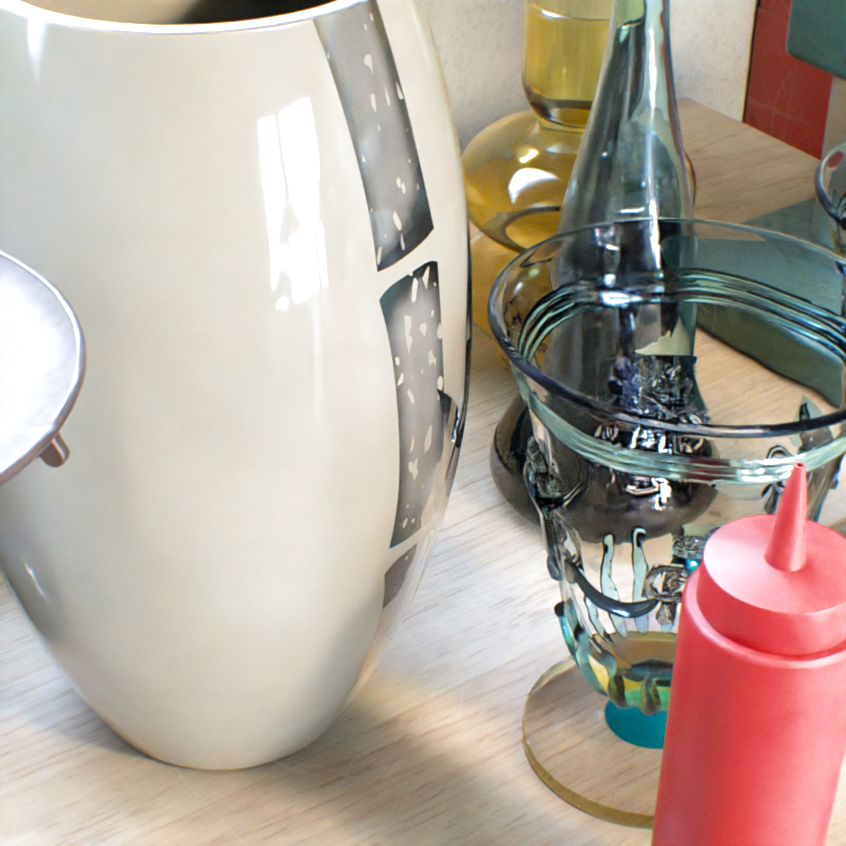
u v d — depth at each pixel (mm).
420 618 761
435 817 663
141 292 524
